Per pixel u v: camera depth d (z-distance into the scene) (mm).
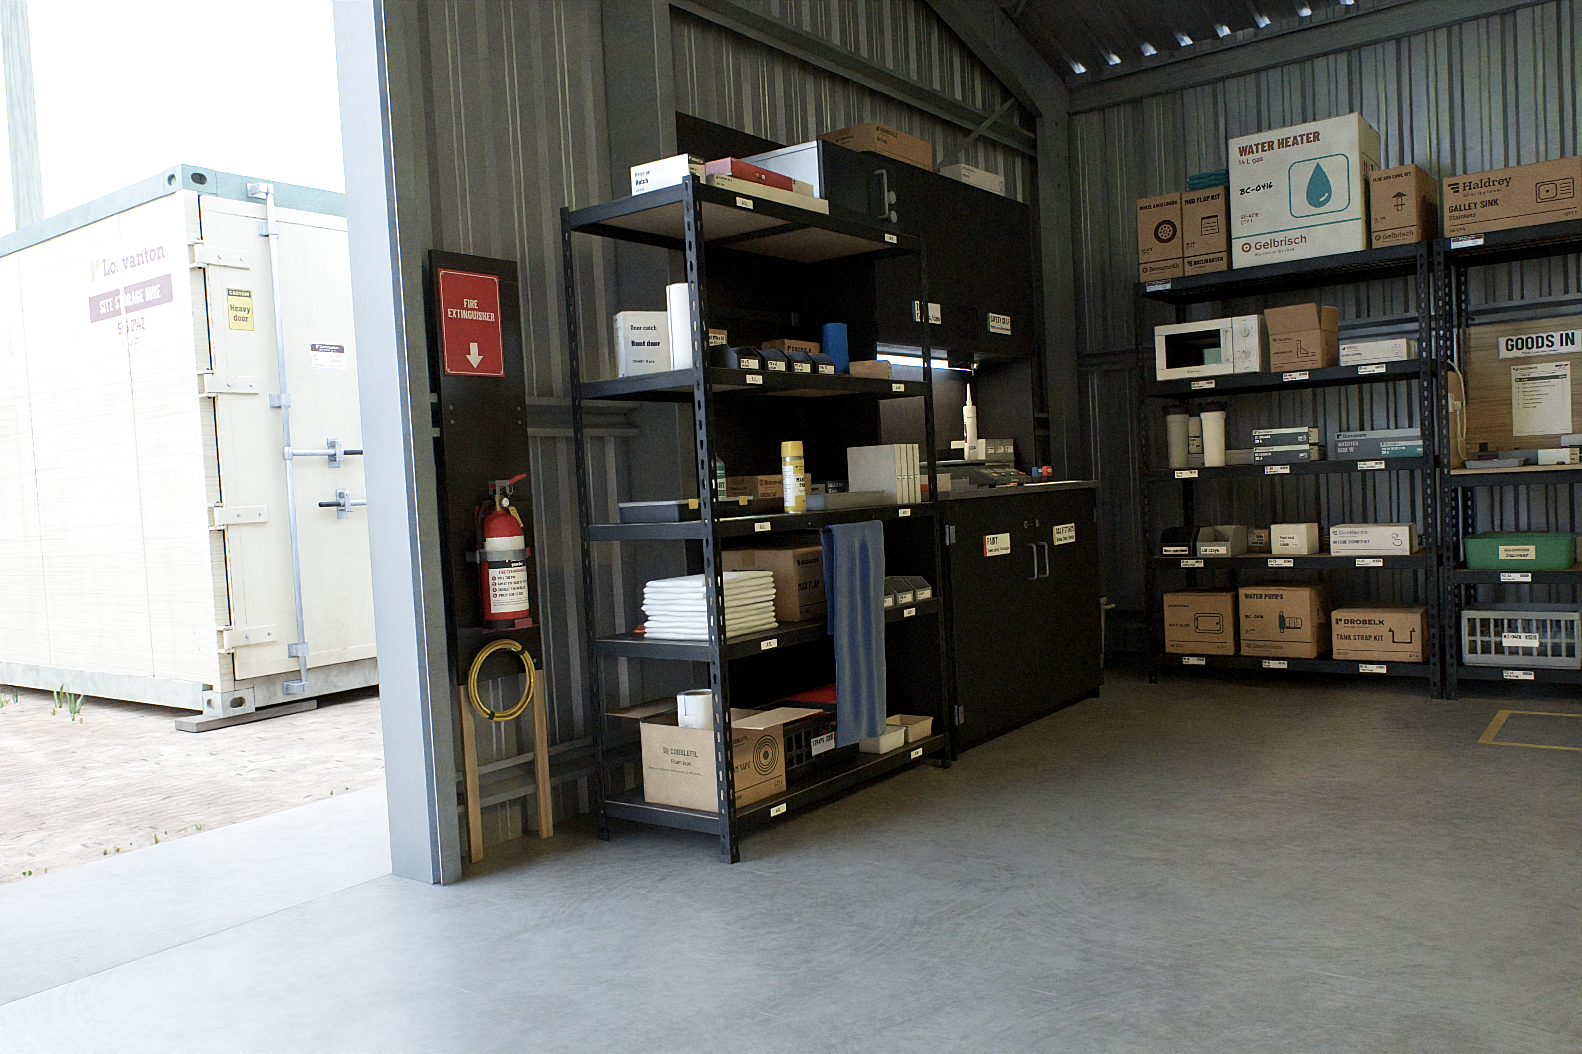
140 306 5960
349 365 6271
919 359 4941
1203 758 4130
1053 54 6388
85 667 6587
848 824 3571
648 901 2996
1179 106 6252
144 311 5940
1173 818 3453
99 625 6455
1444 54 5505
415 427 3154
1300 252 5101
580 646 3845
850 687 3623
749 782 3401
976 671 4372
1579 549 4901
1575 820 3236
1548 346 5073
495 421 3478
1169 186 6284
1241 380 5263
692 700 3405
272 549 5914
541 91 3765
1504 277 5424
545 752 3606
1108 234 6522
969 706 4326
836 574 3561
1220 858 3085
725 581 3374
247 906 3125
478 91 3593
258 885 3295
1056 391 6444
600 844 3505
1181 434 5537
